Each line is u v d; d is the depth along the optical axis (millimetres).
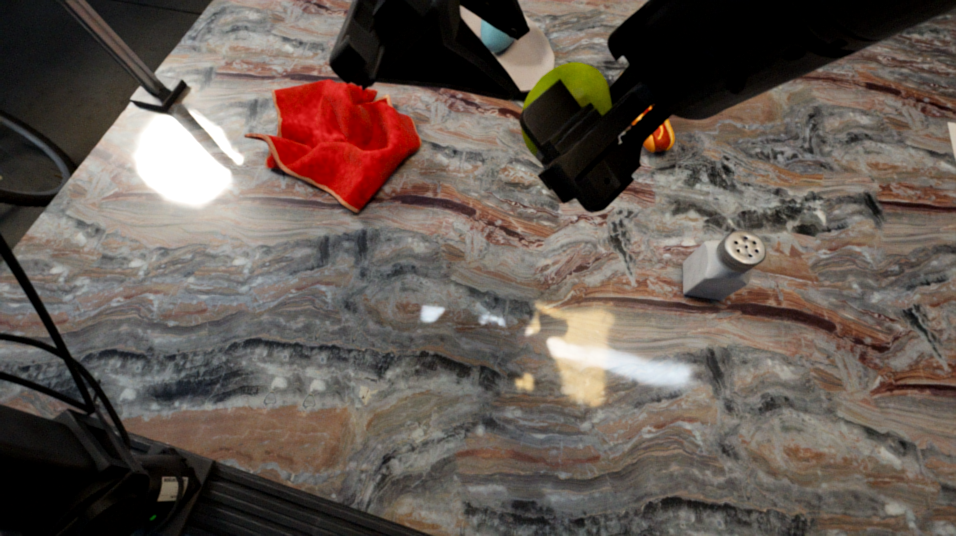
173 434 436
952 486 395
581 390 441
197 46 680
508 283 493
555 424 428
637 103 176
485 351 461
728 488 400
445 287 494
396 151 527
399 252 515
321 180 548
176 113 621
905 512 388
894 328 457
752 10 125
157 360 469
